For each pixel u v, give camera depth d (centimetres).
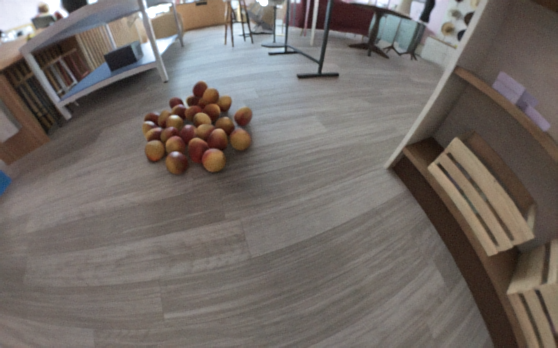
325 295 40.4
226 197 61.1
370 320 34.2
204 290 41.0
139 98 116.8
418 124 48.4
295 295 40.8
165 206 57.8
